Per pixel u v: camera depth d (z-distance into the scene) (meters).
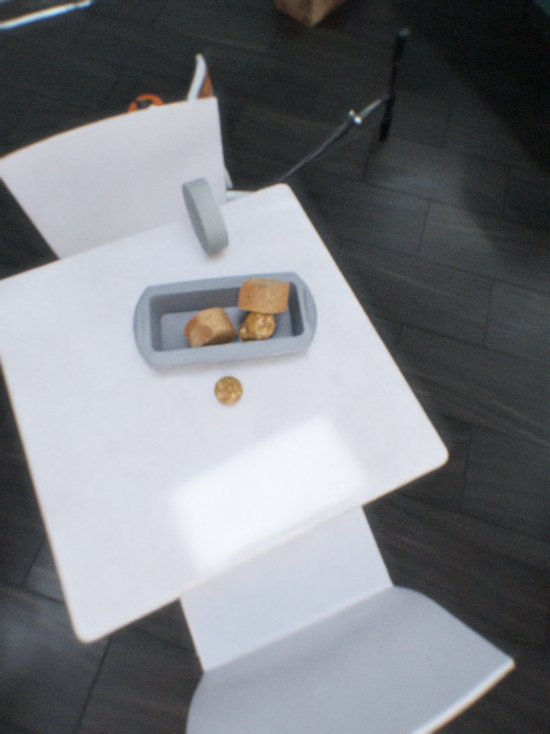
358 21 2.110
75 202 0.870
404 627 0.651
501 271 1.631
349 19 2.114
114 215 0.934
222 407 0.632
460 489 1.348
